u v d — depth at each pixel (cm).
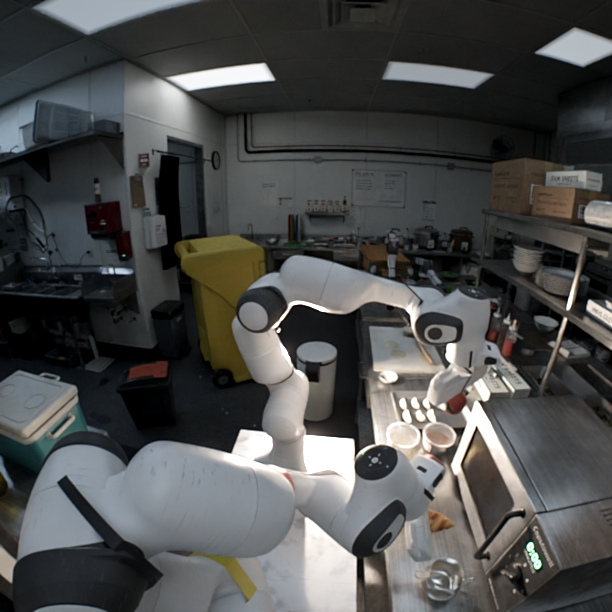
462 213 481.7
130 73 226.8
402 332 185.5
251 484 25.9
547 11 118.4
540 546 37.1
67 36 153.1
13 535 52.3
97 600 13.0
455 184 467.2
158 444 24.7
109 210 247.7
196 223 547.3
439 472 46.7
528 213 132.1
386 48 223.9
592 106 193.7
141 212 282.8
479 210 475.2
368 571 101.8
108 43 181.0
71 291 295.1
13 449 71.8
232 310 260.0
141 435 209.7
